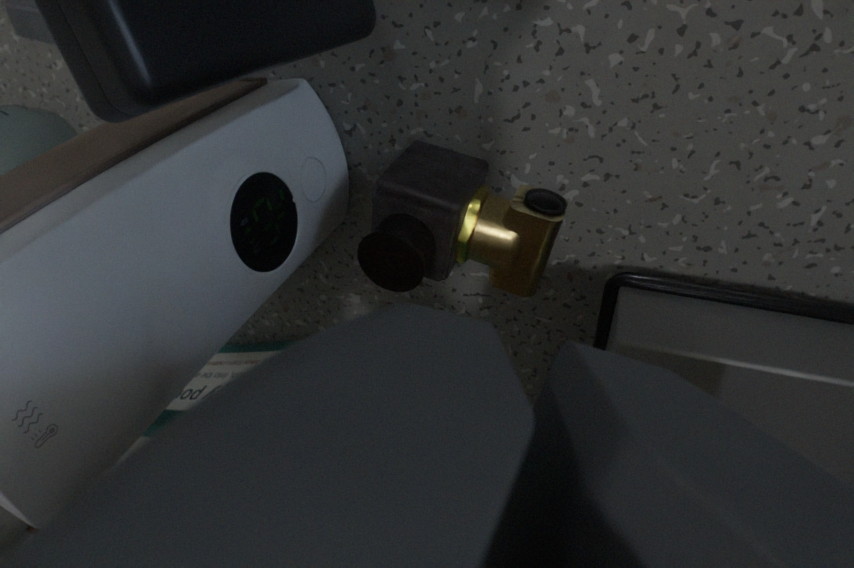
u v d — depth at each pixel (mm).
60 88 250
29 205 120
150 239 130
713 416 51
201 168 147
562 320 234
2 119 282
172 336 137
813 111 149
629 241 199
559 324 236
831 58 139
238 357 313
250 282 165
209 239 146
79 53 88
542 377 261
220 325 157
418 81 188
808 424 145
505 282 192
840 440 144
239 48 107
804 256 178
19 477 98
